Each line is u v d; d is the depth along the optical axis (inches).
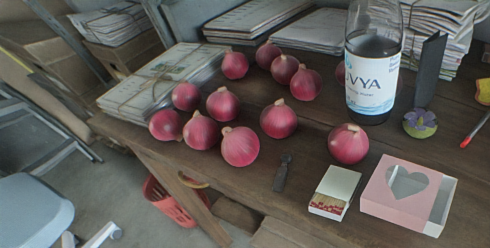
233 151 14.99
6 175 48.47
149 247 48.33
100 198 55.13
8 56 49.28
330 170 15.59
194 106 19.50
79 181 58.47
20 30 39.44
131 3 38.01
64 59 40.24
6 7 48.29
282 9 26.33
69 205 32.97
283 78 19.90
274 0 28.36
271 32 26.24
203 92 21.53
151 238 49.28
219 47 22.89
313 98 19.59
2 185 33.29
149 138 18.93
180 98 18.32
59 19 42.79
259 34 25.10
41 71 42.37
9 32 38.75
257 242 38.03
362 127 18.25
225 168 16.81
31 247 29.61
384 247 13.91
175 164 17.87
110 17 34.88
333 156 15.65
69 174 60.05
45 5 50.92
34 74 48.71
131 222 51.33
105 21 33.84
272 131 16.36
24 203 31.29
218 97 17.10
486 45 23.03
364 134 15.23
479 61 23.31
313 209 14.58
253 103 20.17
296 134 18.08
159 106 19.22
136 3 37.80
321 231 14.88
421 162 16.62
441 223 14.10
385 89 15.34
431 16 17.28
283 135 16.87
